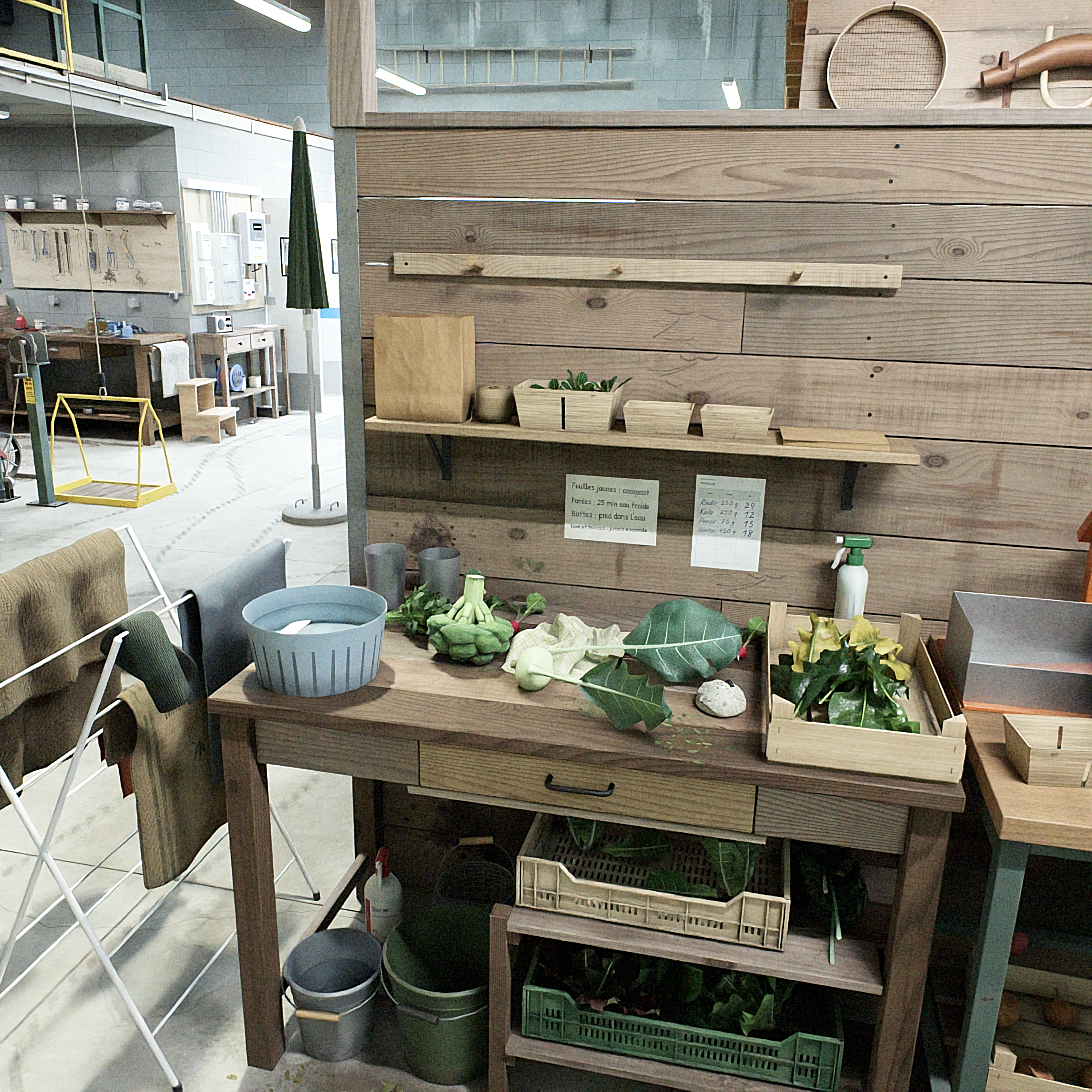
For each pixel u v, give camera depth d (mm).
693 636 1868
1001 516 2032
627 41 10442
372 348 2237
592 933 1807
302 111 11411
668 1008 1999
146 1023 2170
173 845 2012
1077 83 3902
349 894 2435
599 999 1937
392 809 2573
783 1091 1825
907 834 1609
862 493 2082
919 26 3968
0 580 1992
